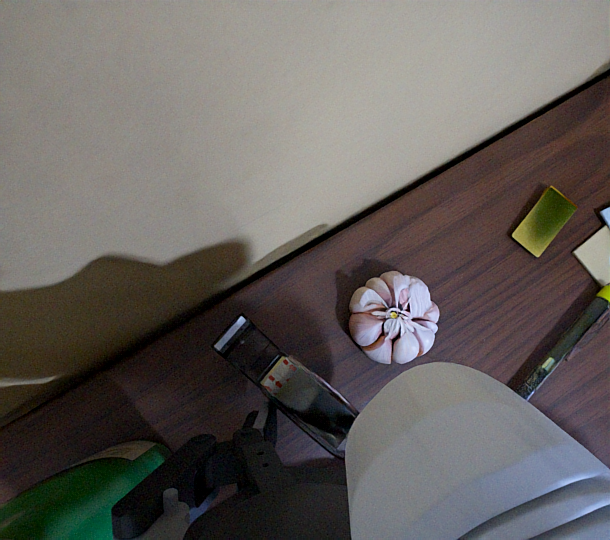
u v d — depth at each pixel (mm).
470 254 310
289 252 307
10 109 73
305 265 296
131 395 270
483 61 179
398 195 344
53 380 257
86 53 71
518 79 234
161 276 196
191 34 80
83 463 204
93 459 206
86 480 182
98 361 278
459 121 244
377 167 235
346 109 146
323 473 159
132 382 271
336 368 285
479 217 316
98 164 99
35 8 61
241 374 279
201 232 174
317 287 294
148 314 243
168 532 139
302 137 147
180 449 179
